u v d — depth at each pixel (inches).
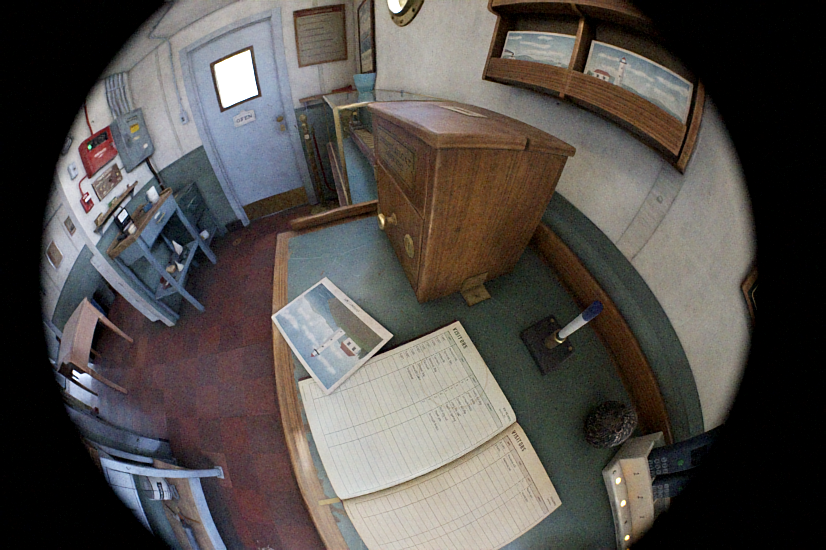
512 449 6.12
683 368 3.16
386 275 12.63
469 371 8.48
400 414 7.41
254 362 40.94
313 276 12.61
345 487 5.32
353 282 12.31
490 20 7.48
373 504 4.94
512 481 5.13
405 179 7.85
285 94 45.33
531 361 9.00
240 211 69.29
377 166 11.78
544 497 4.18
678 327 4.06
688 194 2.66
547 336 9.32
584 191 9.21
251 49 28.54
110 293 43.79
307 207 80.28
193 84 26.10
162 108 23.99
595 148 7.26
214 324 46.33
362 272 12.78
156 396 28.05
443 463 6.13
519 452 5.97
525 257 13.55
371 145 27.01
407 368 8.68
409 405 7.65
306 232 15.41
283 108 49.90
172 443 21.25
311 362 8.75
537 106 9.57
